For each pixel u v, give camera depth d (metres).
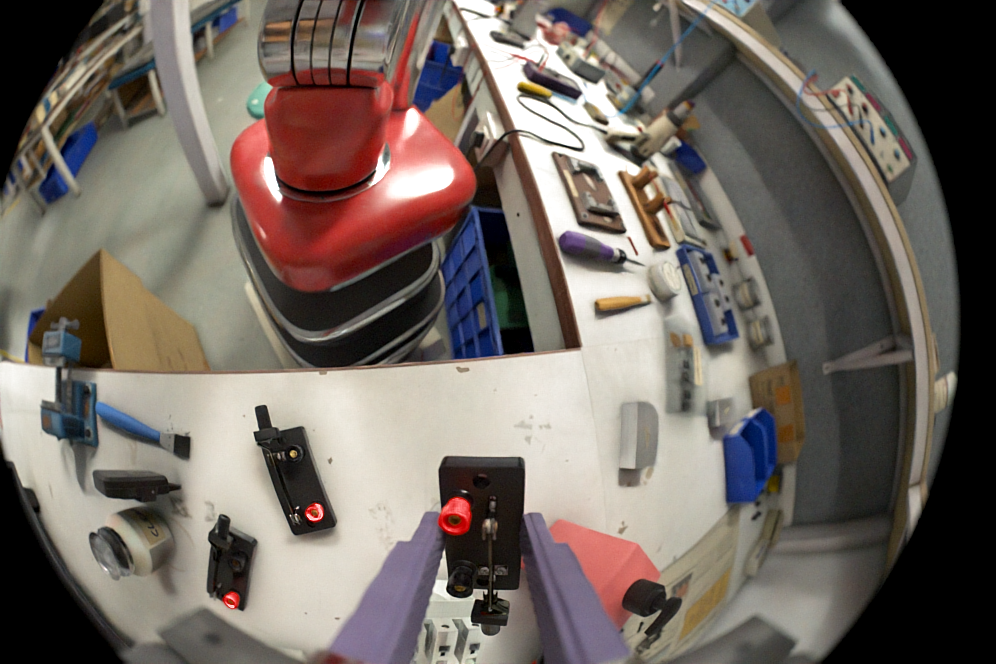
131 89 0.604
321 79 0.190
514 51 0.697
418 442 0.281
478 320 0.954
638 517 0.339
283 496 0.208
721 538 0.387
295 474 0.219
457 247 1.117
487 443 0.305
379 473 0.258
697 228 0.619
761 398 0.535
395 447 0.272
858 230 0.305
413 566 0.085
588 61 0.742
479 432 0.306
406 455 0.273
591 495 0.326
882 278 0.232
